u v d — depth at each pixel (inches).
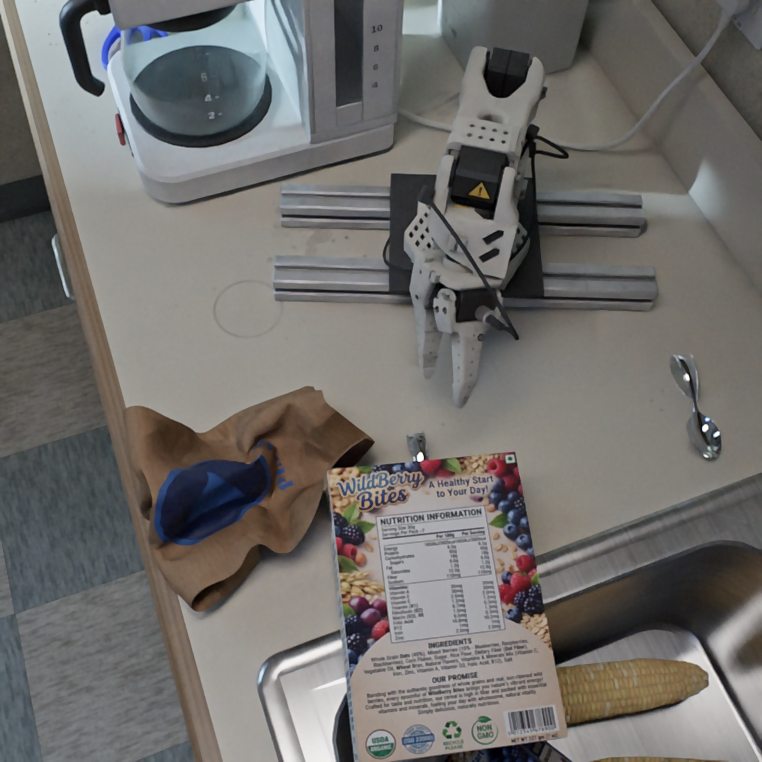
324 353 32.12
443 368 31.94
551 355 32.31
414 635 24.85
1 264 77.64
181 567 27.13
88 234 34.48
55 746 58.79
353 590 25.18
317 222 34.55
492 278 26.30
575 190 36.17
